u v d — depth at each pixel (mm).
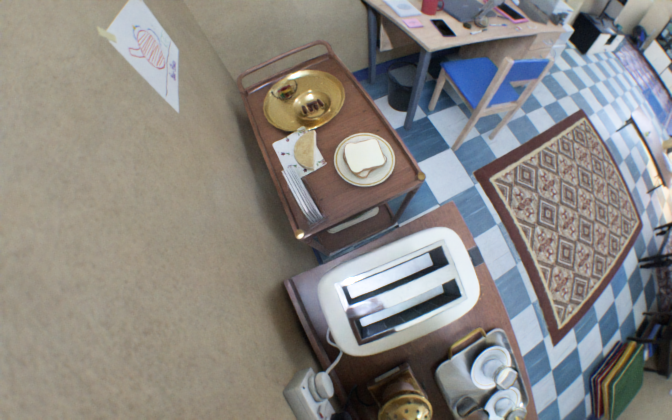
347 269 357
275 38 1114
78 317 92
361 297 406
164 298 186
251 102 872
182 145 352
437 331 478
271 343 347
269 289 459
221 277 309
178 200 284
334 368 488
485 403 402
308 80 858
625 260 1014
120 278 145
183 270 235
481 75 1094
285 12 979
